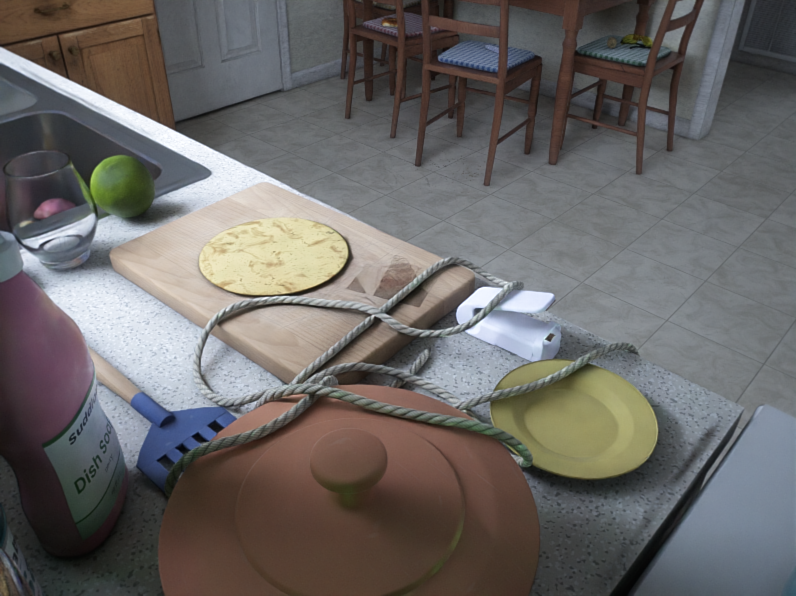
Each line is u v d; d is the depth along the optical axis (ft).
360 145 10.638
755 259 8.079
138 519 1.546
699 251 8.210
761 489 1.650
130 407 1.835
